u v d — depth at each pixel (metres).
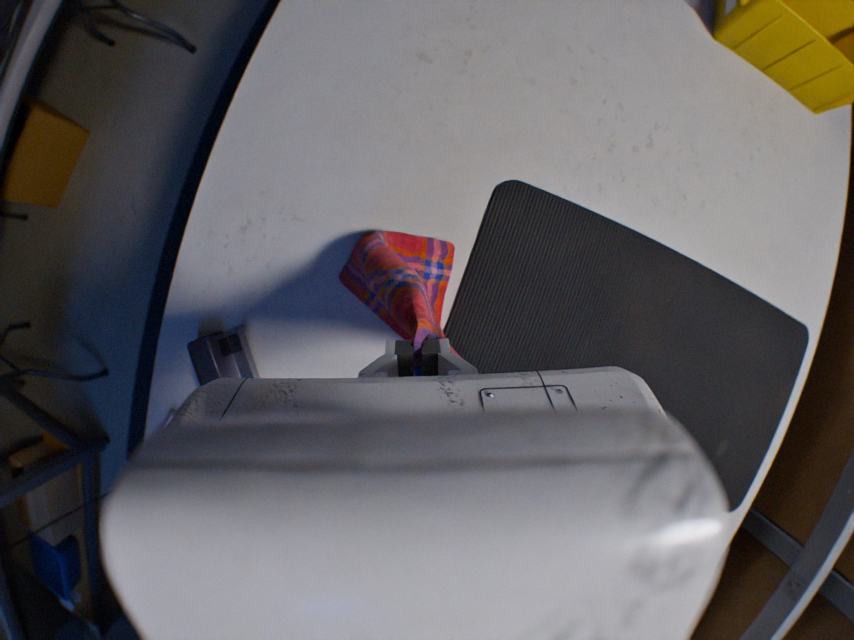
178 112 1.227
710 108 0.388
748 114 0.386
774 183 0.395
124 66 1.204
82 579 1.294
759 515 0.463
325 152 0.406
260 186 0.411
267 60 0.395
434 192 0.409
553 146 0.401
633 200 0.404
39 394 1.361
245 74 0.397
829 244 0.399
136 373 1.318
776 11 0.268
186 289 0.425
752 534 0.458
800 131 0.384
